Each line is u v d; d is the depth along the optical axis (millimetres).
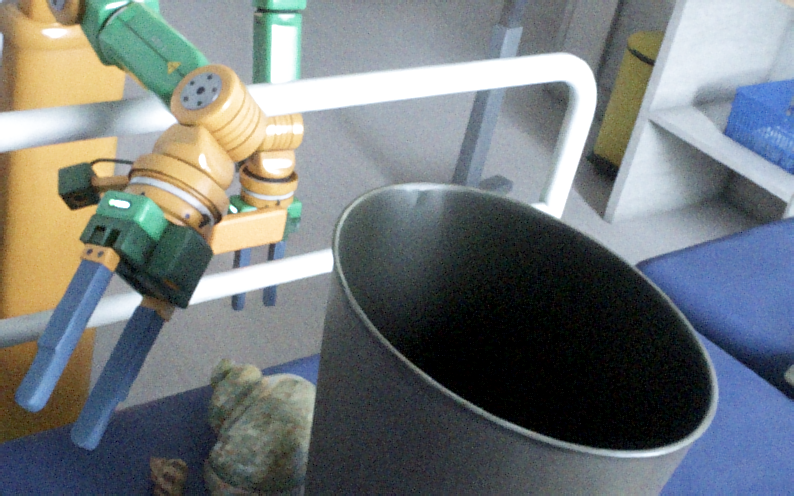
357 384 652
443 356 837
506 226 799
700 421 627
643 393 736
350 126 3221
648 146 2982
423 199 789
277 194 1422
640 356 743
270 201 1427
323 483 709
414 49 3831
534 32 4247
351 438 667
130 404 2051
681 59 2877
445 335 831
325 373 699
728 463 1109
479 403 844
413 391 611
